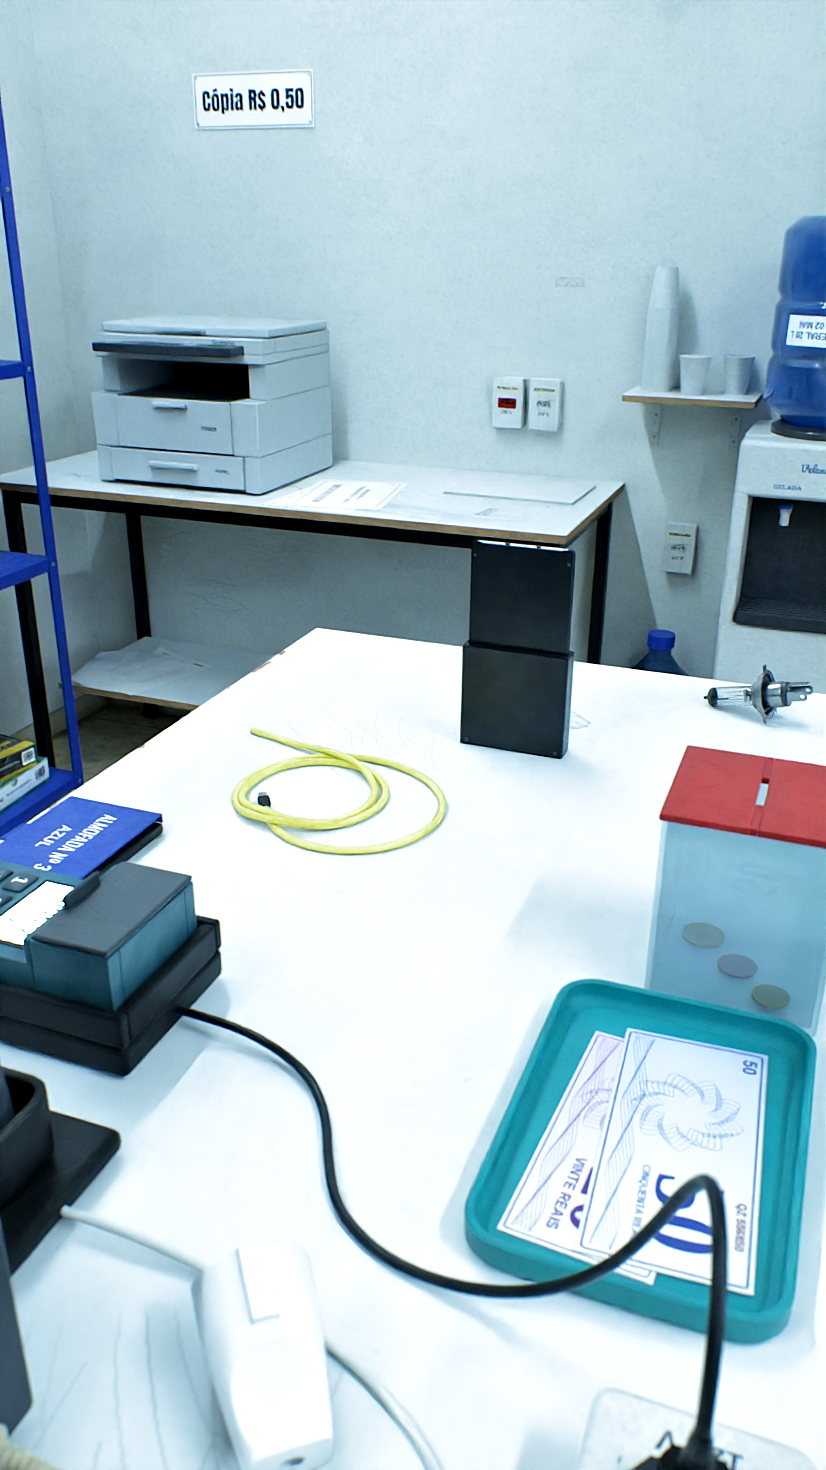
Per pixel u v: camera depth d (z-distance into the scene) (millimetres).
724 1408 403
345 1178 500
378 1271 455
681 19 2330
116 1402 403
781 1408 403
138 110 2799
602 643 2895
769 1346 426
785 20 2269
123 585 3349
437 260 2682
